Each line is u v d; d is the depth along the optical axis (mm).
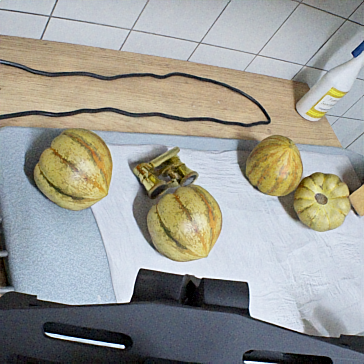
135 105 804
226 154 809
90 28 809
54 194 552
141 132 775
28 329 163
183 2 824
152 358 161
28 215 569
